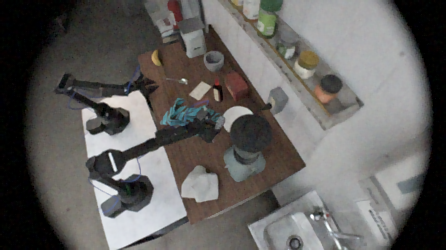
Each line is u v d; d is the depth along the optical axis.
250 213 1.578
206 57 1.142
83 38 2.842
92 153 1.074
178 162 0.913
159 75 1.188
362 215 0.562
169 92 1.120
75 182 1.711
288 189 1.179
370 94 0.401
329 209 0.772
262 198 1.634
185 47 1.179
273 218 0.809
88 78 2.379
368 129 0.440
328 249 0.735
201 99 1.090
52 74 2.471
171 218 0.904
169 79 1.161
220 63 1.108
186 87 1.135
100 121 1.119
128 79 2.337
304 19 0.498
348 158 0.551
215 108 1.059
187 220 1.378
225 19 1.038
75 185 1.696
